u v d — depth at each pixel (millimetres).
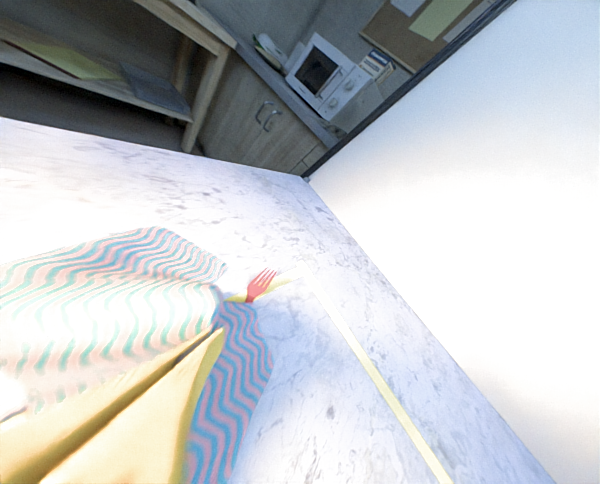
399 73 991
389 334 363
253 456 151
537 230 331
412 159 429
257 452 153
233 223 303
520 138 323
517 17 302
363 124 464
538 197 323
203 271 221
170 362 71
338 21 1125
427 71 371
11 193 165
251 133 979
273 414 176
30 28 817
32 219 162
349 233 566
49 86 1004
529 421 387
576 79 279
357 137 499
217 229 275
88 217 188
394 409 260
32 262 127
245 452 149
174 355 75
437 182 408
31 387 95
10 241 146
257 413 169
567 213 307
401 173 449
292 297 278
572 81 281
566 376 342
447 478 241
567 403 348
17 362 91
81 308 105
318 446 181
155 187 258
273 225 363
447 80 368
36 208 168
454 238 408
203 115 1120
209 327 106
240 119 1011
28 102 878
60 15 828
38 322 97
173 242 219
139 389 56
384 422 238
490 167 353
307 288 309
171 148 1274
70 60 830
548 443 375
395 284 509
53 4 796
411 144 425
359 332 316
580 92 279
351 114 847
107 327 102
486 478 280
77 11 836
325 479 168
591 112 276
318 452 178
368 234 531
